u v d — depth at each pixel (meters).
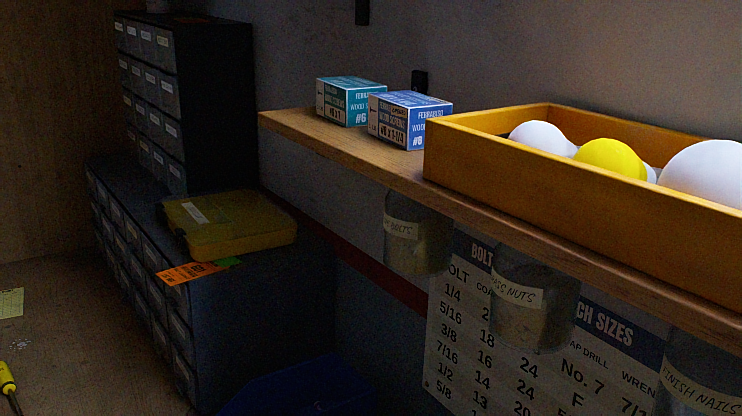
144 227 1.277
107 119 1.800
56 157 1.757
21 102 1.669
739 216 0.377
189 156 1.350
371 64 0.998
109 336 1.395
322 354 1.270
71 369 1.279
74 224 1.838
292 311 1.196
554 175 0.488
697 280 0.405
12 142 1.686
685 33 0.571
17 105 1.666
